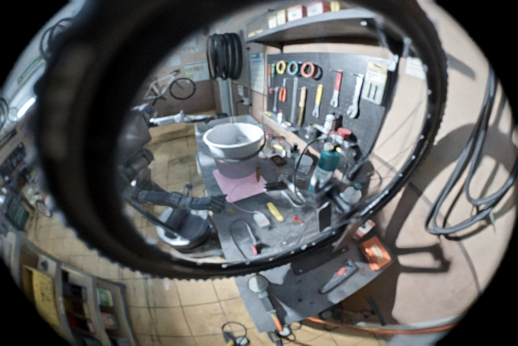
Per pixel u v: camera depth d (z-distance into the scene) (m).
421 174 0.336
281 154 1.023
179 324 0.716
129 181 0.761
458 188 0.199
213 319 0.802
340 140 0.580
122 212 0.105
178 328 0.678
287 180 0.809
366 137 0.518
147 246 0.153
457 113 0.154
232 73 1.525
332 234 0.455
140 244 0.141
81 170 0.060
